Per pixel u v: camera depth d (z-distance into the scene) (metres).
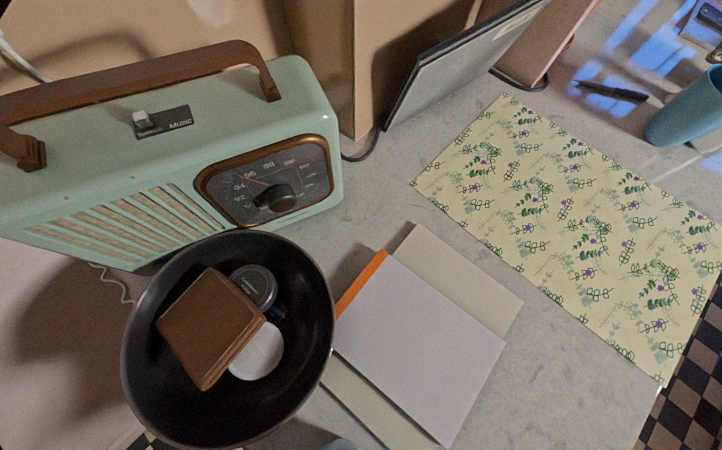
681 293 0.421
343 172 0.476
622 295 0.416
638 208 0.470
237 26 0.358
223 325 0.310
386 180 0.473
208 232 0.355
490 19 0.376
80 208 0.236
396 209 0.454
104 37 0.276
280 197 0.301
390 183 0.472
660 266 0.435
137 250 0.326
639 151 0.514
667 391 1.195
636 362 0.384
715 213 0.473
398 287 0.392
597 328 0.398
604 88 0.559
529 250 0.436
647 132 0.518
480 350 0.366
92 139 0.240
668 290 0.422
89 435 0.803
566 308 0.406
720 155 0.517
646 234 0.454
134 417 0.953
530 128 0.525
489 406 0.359
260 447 0.335
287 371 0.342
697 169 0.504
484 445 0.344
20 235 0.235
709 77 0.458
